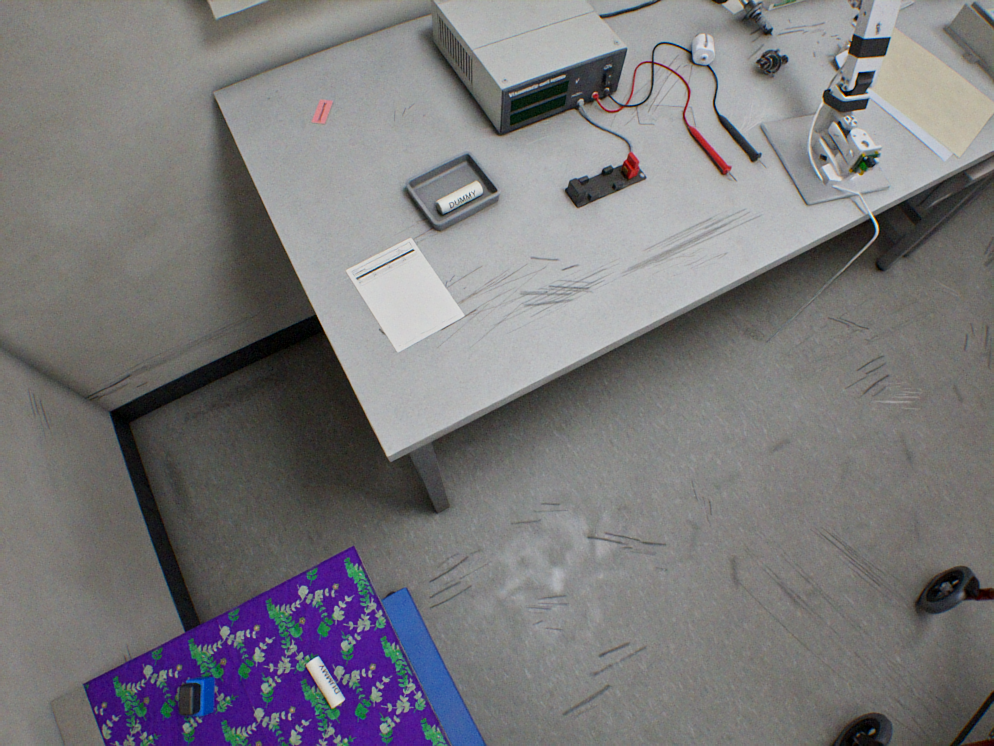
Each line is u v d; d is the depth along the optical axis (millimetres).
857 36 758
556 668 1475
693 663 1493
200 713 725
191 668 780
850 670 1499
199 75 889
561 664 1479
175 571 1473
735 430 1718
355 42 967
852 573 1589
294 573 1521
